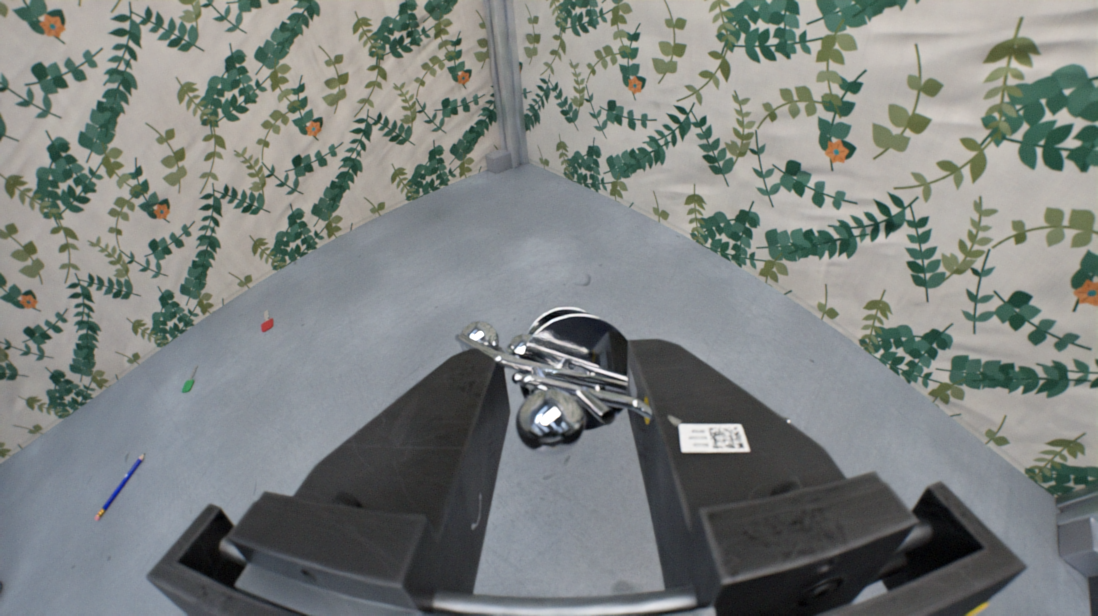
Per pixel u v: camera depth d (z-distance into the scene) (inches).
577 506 10.85
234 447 12.33
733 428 2.73
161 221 14.15
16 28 5.10
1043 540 5.79
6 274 8.28
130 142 10.88
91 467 10.65
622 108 18.91
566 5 16.95
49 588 6.26
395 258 20.89
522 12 19.69
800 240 14.53
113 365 14.71
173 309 16.92
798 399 12.56
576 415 2.57
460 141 25.76
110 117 9.56
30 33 5.53
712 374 3.57
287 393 14.42
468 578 2.43
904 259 10.44
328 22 14.87
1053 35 3.44
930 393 11.09
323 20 14.61
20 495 8.76
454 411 3.36
